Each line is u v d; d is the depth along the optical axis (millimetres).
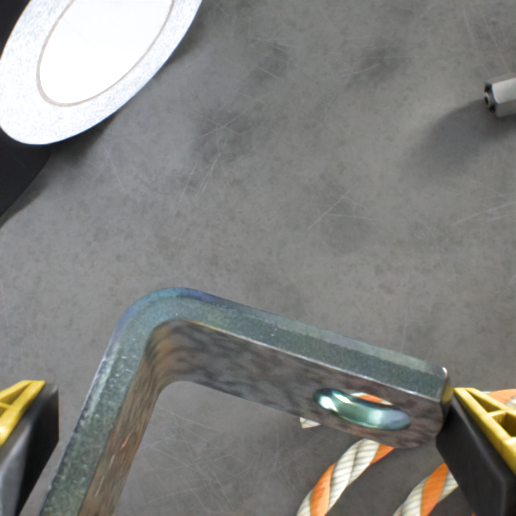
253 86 449
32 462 111
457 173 430
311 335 113
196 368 128
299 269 424
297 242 428
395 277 420
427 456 400
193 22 459
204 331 114
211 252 429
